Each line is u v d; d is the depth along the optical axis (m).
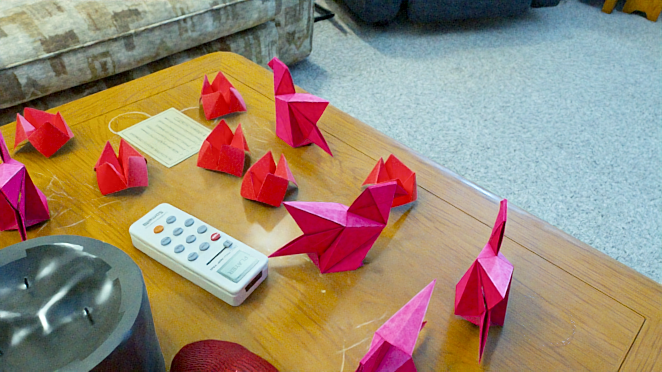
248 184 0.642
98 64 1.198
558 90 1.957
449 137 1.657
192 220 0.588
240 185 0.686
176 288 0.551
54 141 0.693
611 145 1.691
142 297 0.392
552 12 2.586
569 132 1.734
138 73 1.365
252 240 0.612
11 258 0.414
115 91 0.842
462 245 0.631
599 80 2.046
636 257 1.303
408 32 2.268
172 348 0.496
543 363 0.514
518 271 0.605
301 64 1.965
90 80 1.215
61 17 1.145
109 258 0.420
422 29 2.304
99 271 0.412
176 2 1.303
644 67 2.170
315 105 0.710
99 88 1.299
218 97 0.780
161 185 0.675
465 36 2.280
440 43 2.204
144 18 1.246
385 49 2.120
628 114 1.856
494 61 2.108
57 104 1.239
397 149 0.775
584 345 0.533
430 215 0.668
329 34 2.191
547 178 1.529
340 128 0.807
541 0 2.350
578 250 0.639
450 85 1.924
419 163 0.753
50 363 0.350
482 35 2.302
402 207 0.676
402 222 0.654
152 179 0.683
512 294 0.578
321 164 0.734
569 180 1.529
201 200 0.658
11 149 0.709
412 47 2.153
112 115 0.789
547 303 0.572
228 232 0.619
